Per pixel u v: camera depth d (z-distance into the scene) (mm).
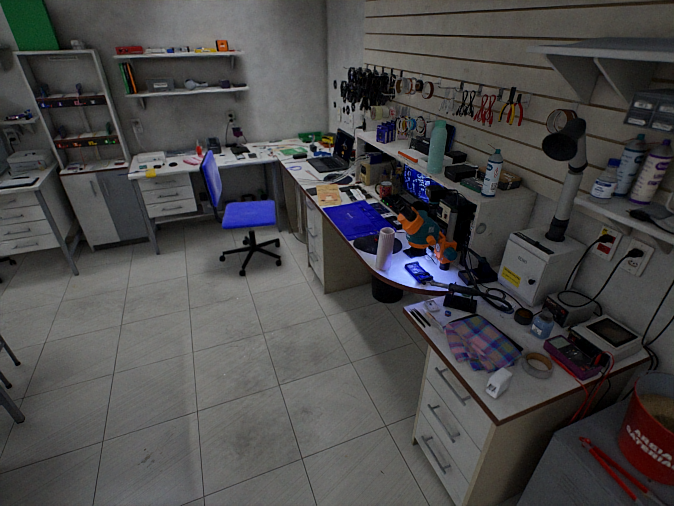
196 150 3316
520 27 1516
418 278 1652
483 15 1680
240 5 3091
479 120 1708
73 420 1926
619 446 1107
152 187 3025
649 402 1082
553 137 1133
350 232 2070
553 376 1217
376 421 1908
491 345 1290
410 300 2746
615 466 1051
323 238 2550
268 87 3488
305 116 3752
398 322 2545
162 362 2255
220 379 2143
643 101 1029
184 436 1847
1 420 1930
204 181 2645
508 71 1614
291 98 3615
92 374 2182
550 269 1410
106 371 2200
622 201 1197
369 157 2544
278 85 3512
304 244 3465
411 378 2139
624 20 1167
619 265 1344
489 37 1689
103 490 1633
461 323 1370
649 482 1027
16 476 1687
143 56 2843
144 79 3100
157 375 2171
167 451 1782
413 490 1624
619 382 1369
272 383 2117
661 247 1138
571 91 1371
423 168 1896
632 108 1068
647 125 1041
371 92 2477
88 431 1873
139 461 1742
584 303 1395
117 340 2417
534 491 1296
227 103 3426
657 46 996
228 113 3463
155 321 2571
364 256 1859
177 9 2951
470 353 1276
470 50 1796
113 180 3105
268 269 3111
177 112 3312
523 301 1547
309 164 3104
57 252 3374
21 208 2672
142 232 3410
